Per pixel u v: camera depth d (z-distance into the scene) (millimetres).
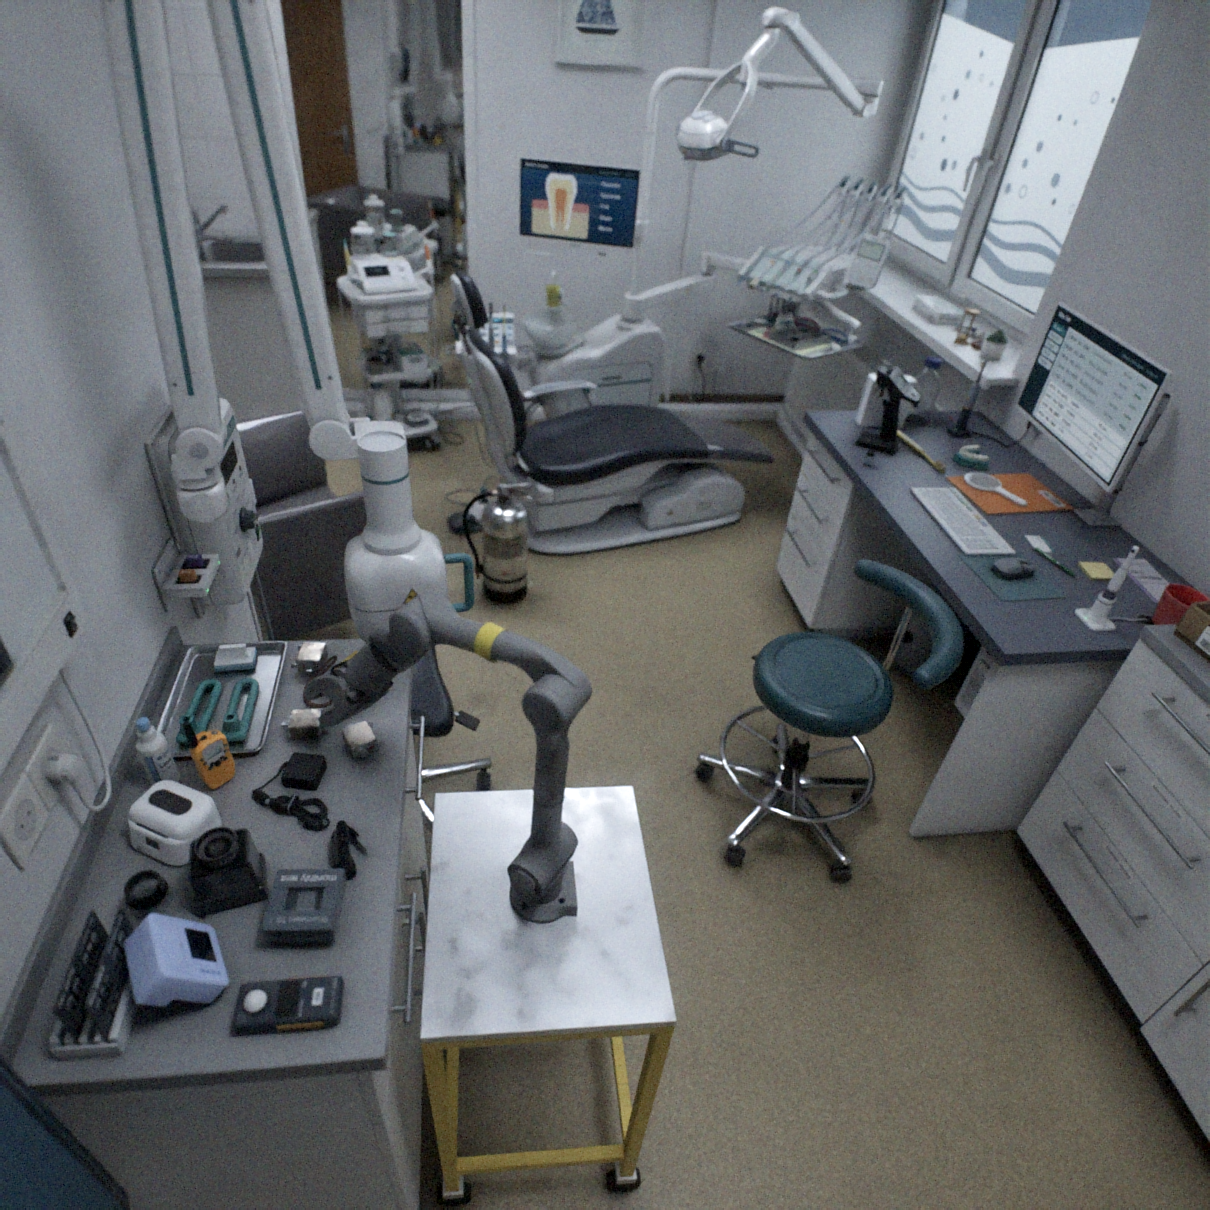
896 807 2447
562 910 1252
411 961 1169
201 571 1467
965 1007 1957
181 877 1116
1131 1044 1901
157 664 1393
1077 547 2279
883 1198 1622
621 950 1222
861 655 2117
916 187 3825
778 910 2141
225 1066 924
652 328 3654
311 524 2278
